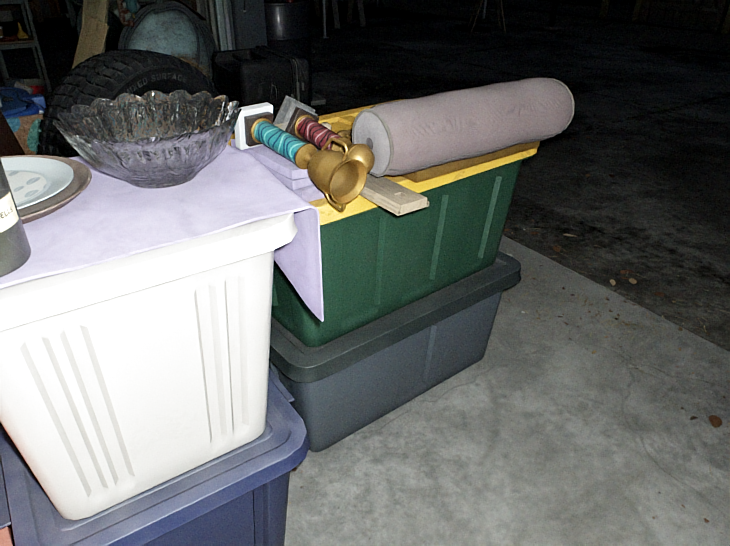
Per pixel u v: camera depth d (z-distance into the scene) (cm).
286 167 105.5
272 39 422.2
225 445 93.9
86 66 205.2
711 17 809.6
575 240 254.2
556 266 234.1
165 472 89.0
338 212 111.0
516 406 164.4
